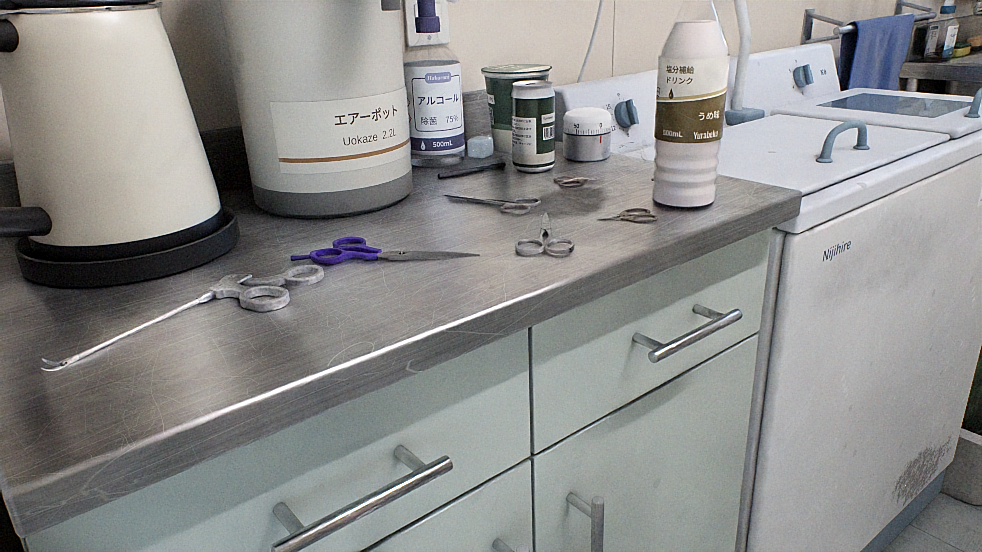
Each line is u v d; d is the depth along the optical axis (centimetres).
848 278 94.4
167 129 60.5
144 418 41.3
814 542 113.7
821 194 86.7
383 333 50.1
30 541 40.0
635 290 69.0
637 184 82.7
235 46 70.2
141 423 40.9
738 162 98.2
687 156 71.3
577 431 69.9
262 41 68.0
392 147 75.4
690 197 72.8
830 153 96.2
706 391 83.1
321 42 67.8
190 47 80.9
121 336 50.3
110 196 58.4
